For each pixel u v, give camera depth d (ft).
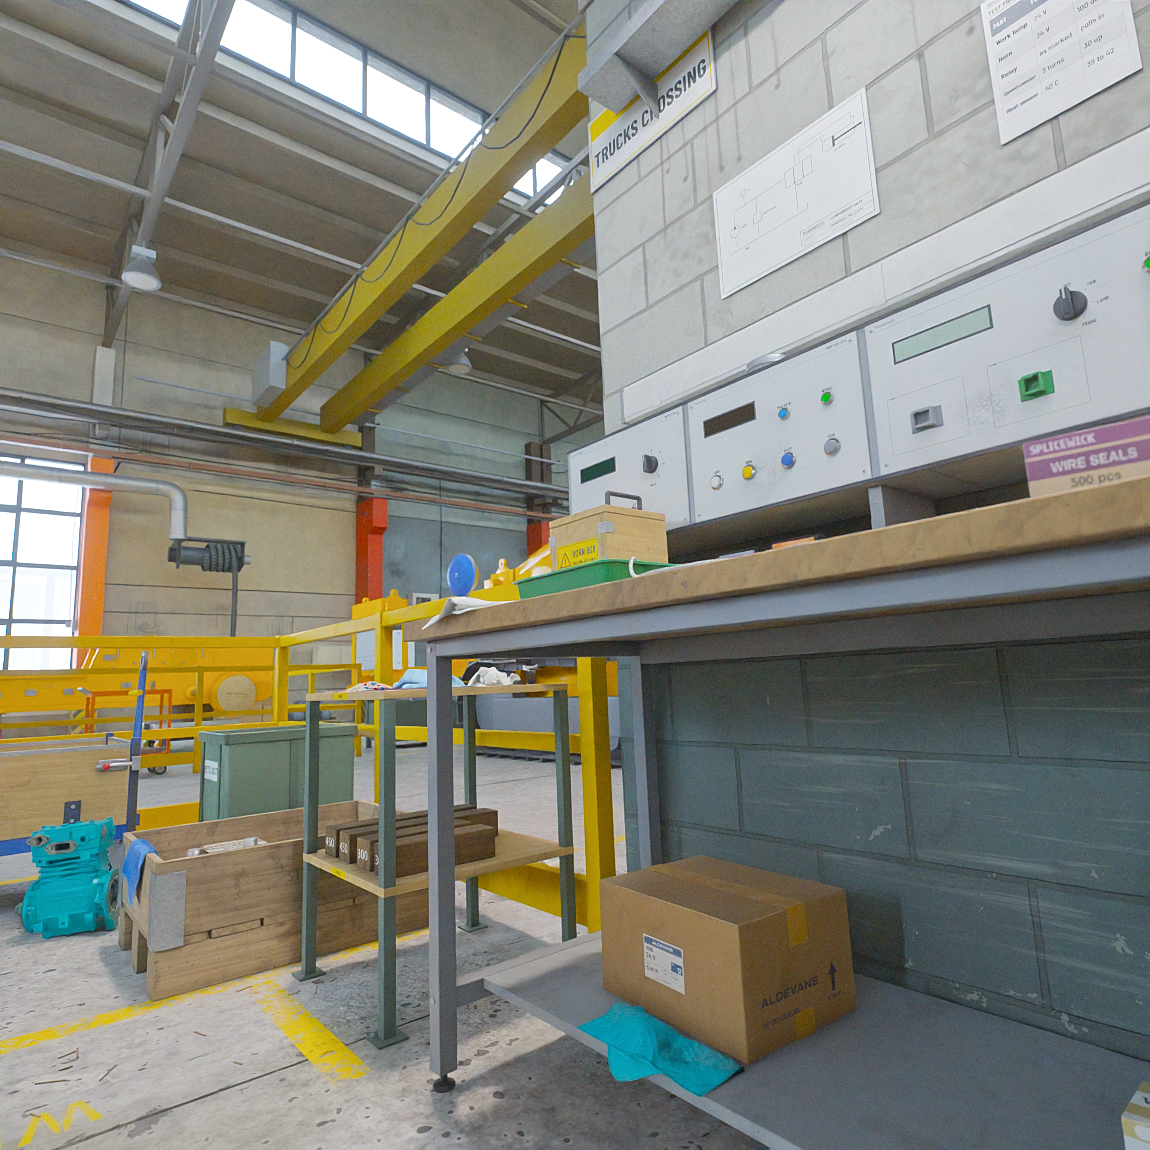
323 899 6.956
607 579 3.519
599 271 7.246
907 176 4.779
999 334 3.478
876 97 4.994
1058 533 1.948
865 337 4.026
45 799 8.420
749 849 5.386
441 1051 4.496
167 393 54.476
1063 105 4.068
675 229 6.443
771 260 5.575
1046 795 3.919
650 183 6.743
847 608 2.555
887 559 2.316
